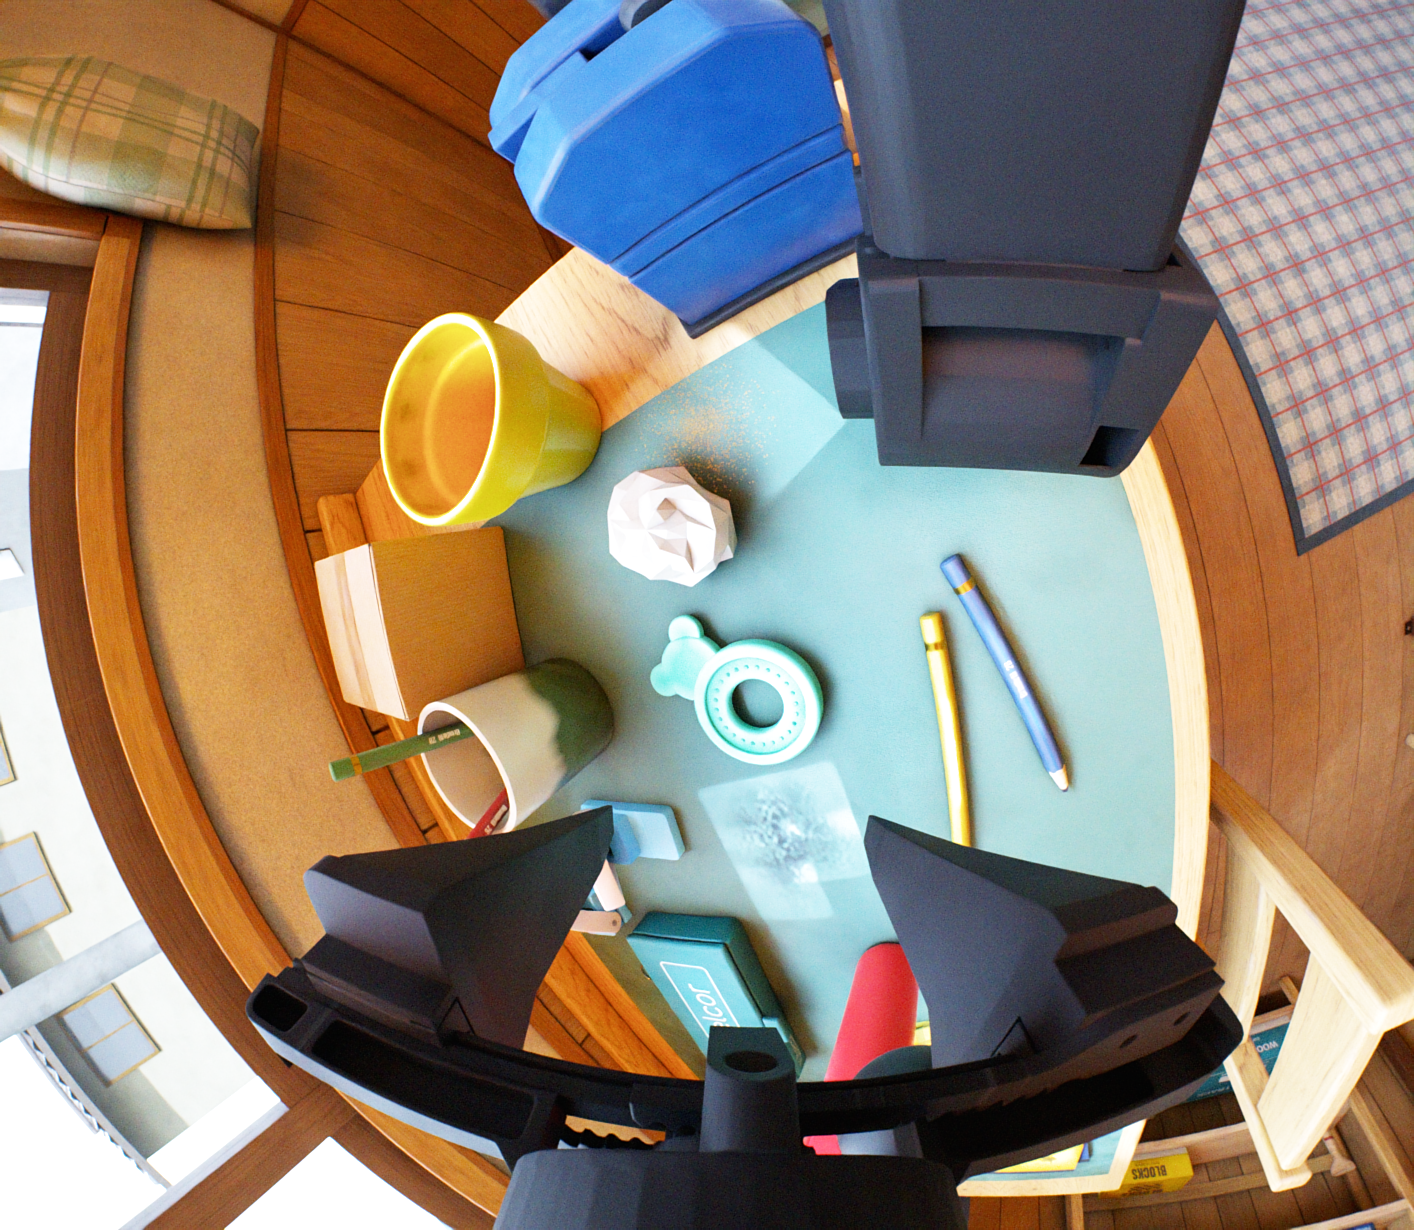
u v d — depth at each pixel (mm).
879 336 65
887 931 247
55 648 142
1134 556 152
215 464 269
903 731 219
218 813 211
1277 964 500
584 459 247
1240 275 383
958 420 79
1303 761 488
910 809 225
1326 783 450
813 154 107
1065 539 166
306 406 362
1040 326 52
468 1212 201
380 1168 181
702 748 272
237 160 214
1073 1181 206
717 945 269
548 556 289
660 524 205
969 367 70
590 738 270
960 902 70
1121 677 164
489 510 197
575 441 227
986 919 61
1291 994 423
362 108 466
